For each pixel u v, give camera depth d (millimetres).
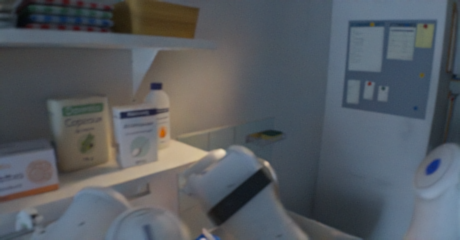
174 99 988
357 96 1747
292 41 1483
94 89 772
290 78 1525
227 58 1147
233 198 382
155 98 802
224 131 1194
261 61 1314
